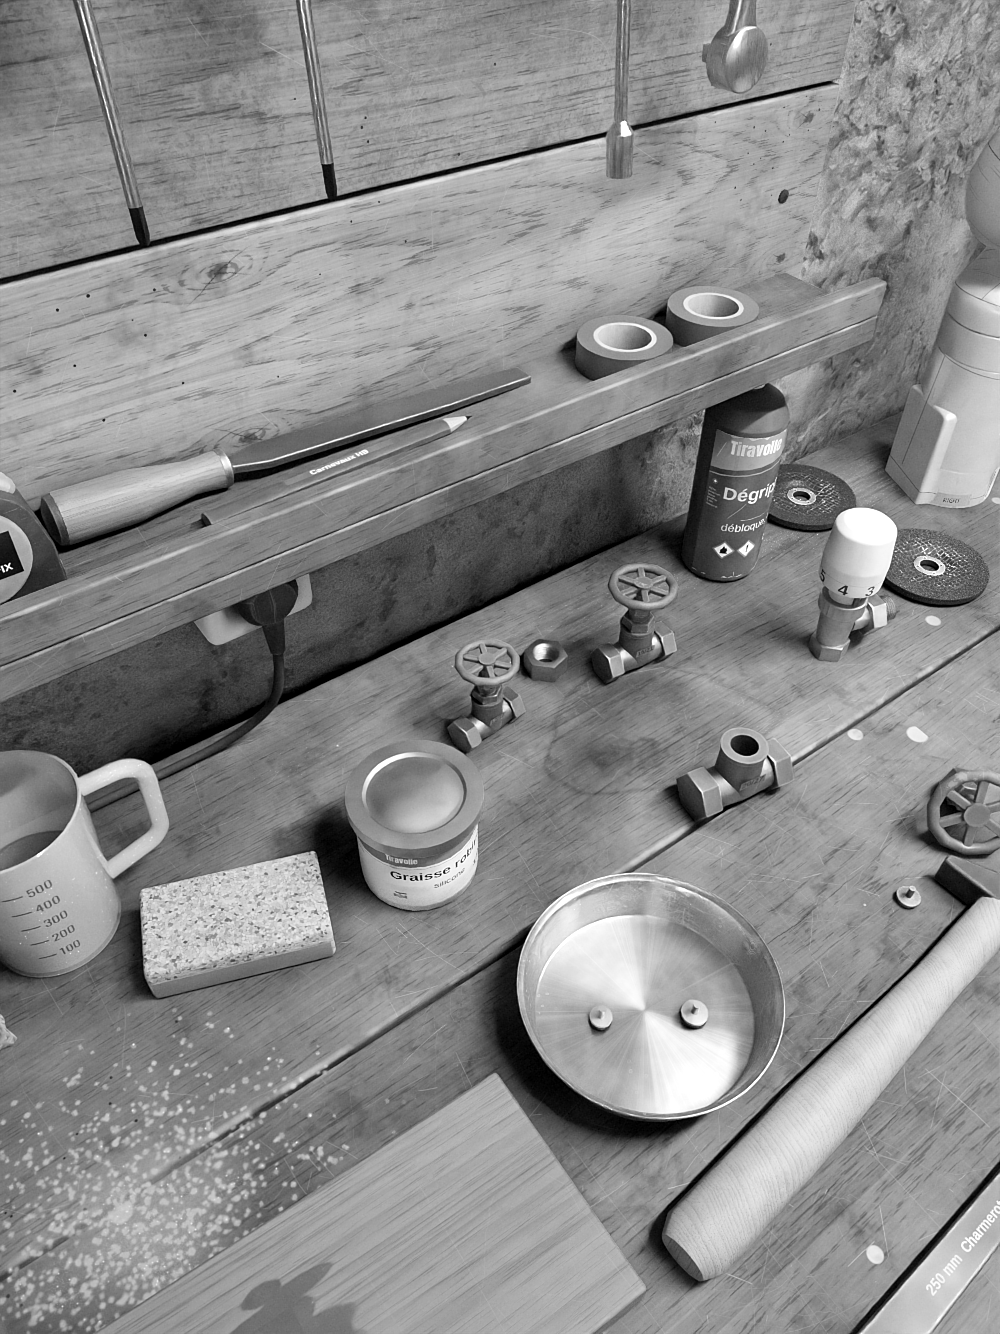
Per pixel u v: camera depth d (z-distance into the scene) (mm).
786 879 678
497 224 602
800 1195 538
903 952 641
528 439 592
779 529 951
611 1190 539
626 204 652
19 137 429
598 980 612
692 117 645
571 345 696
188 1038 595
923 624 860
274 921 618
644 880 630
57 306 479
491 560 857
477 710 741
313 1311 479
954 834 706
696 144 658
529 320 660
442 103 536
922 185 932
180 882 636
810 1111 540
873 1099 557
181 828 701
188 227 494
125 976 622
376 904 661
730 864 686
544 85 566
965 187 971
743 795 705
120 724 716
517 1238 503
